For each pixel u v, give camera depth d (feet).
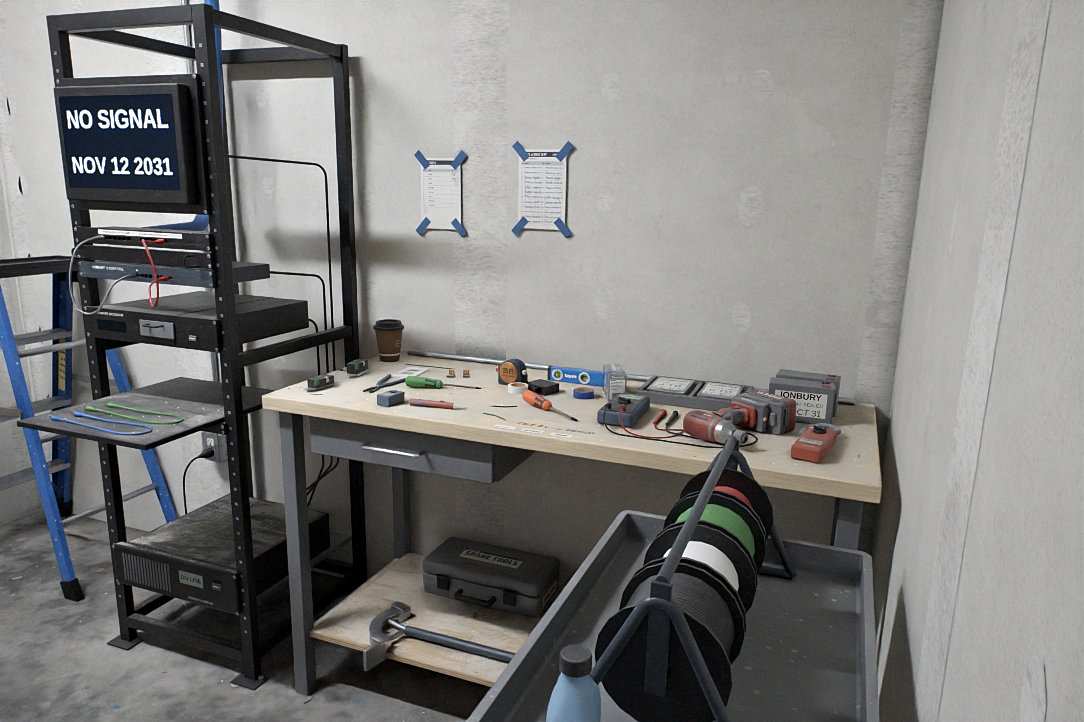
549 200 7.419
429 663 6.734
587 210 7.327
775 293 6.845
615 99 7.014
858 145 6.357
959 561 2.718
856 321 6.643
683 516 3.942
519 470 8.197
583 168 7.257
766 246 6.790
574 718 2.470
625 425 5.896
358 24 7.815
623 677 3.018
